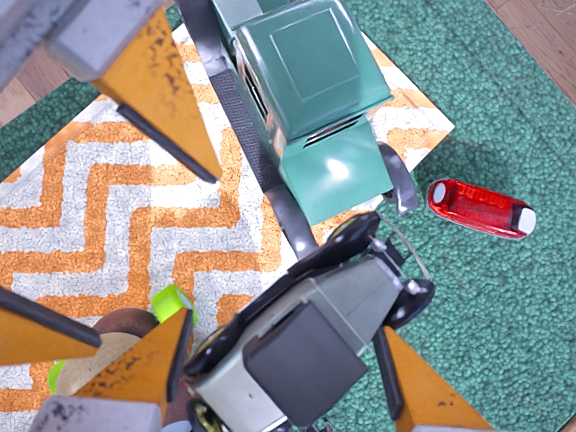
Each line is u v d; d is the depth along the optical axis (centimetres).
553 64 95.1
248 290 28.7
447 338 29.7
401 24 31.8
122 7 8.9
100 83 9.5
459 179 30.9
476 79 31.7
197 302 28.4
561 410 29.7
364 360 29.2
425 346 29.5
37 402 27.1
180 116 10.3
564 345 30.2
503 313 30.1
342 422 28.7
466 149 31.2
